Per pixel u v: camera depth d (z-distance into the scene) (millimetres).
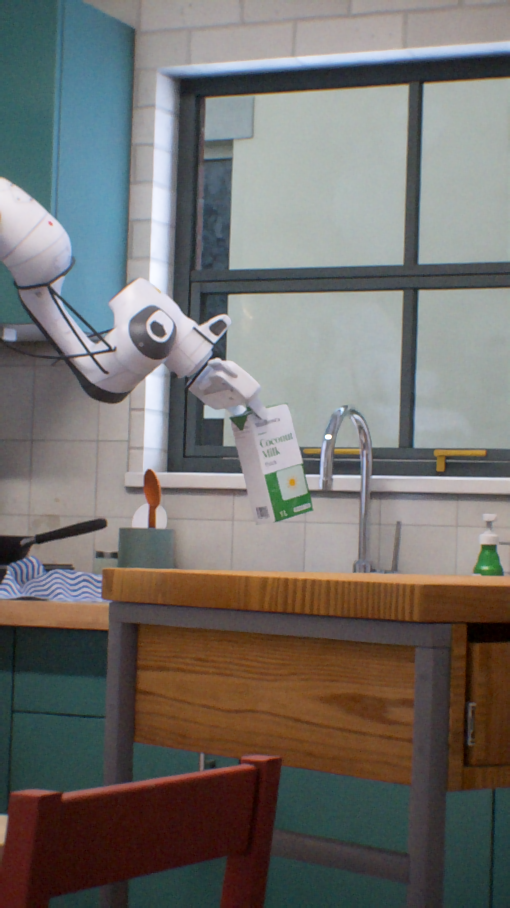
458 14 3794
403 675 1895
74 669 3385
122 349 3368
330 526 3835
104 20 3950
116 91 3997
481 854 3086
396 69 3946
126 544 3845
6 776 3427
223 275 4079
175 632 2164
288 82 4038
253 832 1757
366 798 3165
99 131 3937
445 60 3907
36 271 3326
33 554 4091
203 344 3463
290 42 3930
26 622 3381
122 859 1576
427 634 1839
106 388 3418
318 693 1985
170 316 3444
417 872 1833
